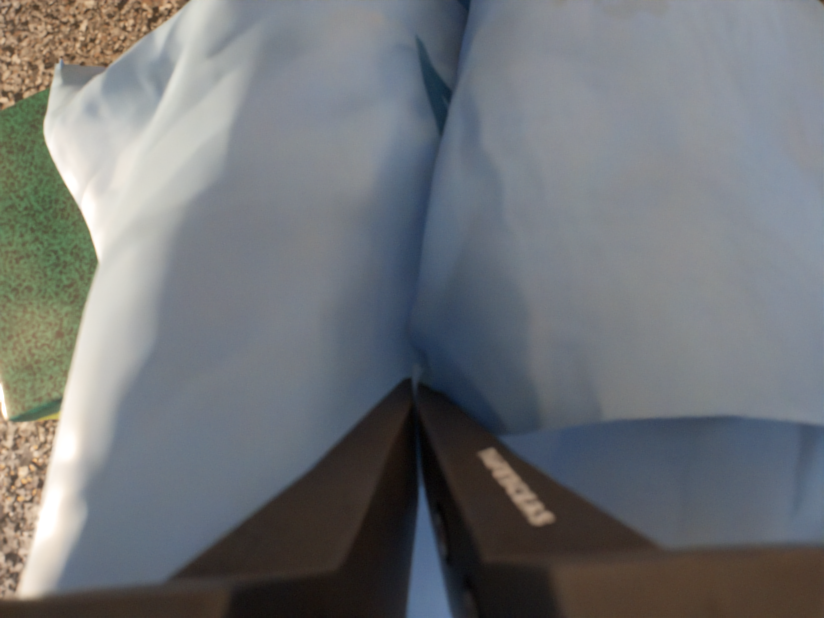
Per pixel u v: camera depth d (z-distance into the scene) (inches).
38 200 6.28
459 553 2.51
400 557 3.09
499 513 2.24
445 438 3.01
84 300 6.05
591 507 2.23
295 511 2.40
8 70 7.86
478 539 2.08
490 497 2.37
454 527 2.56
